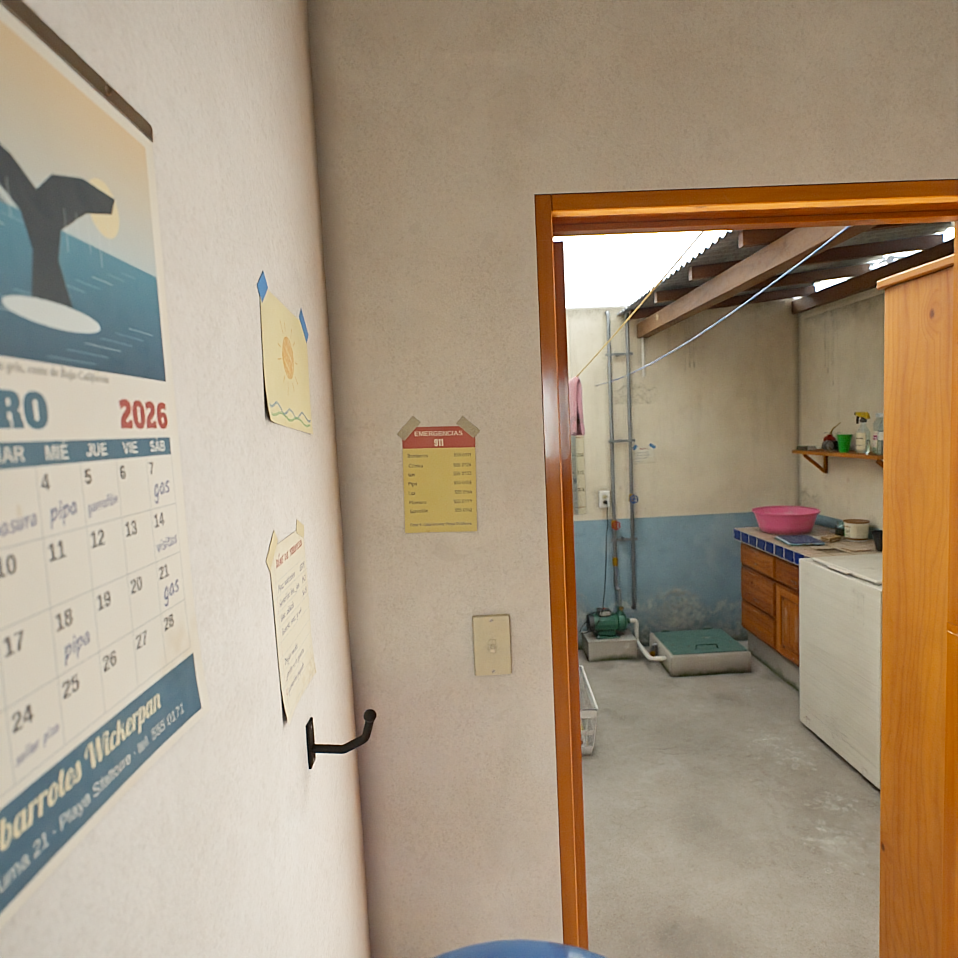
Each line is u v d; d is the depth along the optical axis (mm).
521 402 1120
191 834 489
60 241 359
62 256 360
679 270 3111
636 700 3703
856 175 1104
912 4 1083
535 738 1174
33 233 336
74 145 377
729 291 2888
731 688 3805
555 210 1094
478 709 1166
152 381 459
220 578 570
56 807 333
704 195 1100
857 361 3782
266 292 747
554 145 1084
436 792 1177
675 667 4002
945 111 1100
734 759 3019
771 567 3860
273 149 810
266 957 639
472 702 1164
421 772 1173
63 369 356
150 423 453
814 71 1087
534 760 1178
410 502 1127
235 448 623
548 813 1188
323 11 1053
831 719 3007
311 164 1026
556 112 1079
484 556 1141
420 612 1146
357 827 1132
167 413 480
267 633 692
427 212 1086
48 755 329
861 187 1107
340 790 1011
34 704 320
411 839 1183
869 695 2707
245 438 653
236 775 585
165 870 447
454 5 1059
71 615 353
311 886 816
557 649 1161
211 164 598
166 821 451
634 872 2296
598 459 4456
